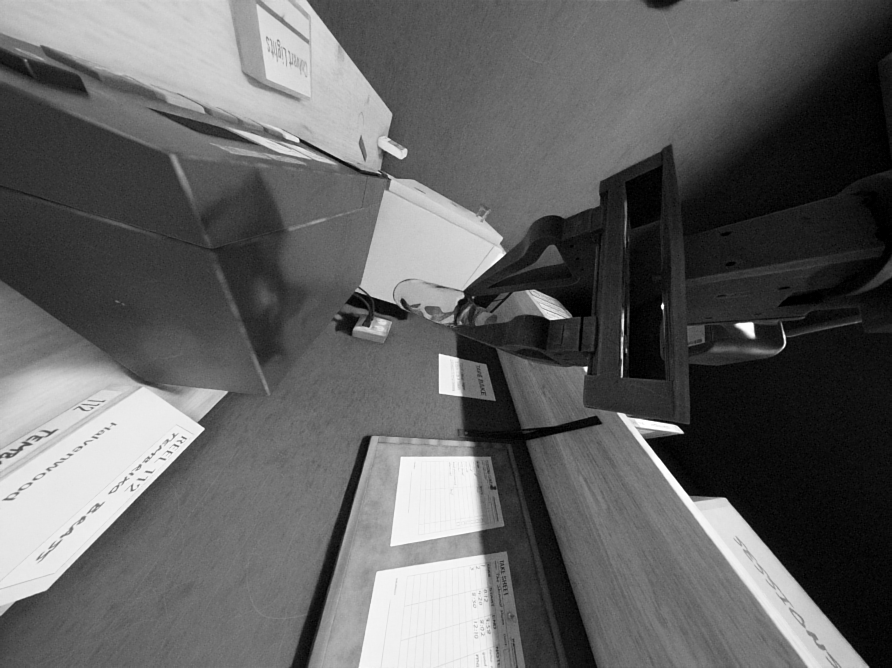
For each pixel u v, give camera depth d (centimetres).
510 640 31.0
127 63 12.9
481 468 49.1
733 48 53.2
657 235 93.7
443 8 47.7
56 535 18.0
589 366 7.5
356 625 26.3
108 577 22.5
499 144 67.1
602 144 67.8
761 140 67.9
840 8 48.9
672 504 32.9
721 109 62.0
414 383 60.9
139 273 10.9
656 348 116.5
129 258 10.3
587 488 43.9
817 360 73.6
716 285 6.7
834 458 65.1
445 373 69.7
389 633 26.9
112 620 21.1
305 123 29.2
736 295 7.0
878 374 64.1
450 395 63.5
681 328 5.5
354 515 33.4
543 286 14.1
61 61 9.1
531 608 34.7
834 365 70.6
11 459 14.3
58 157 7.2
